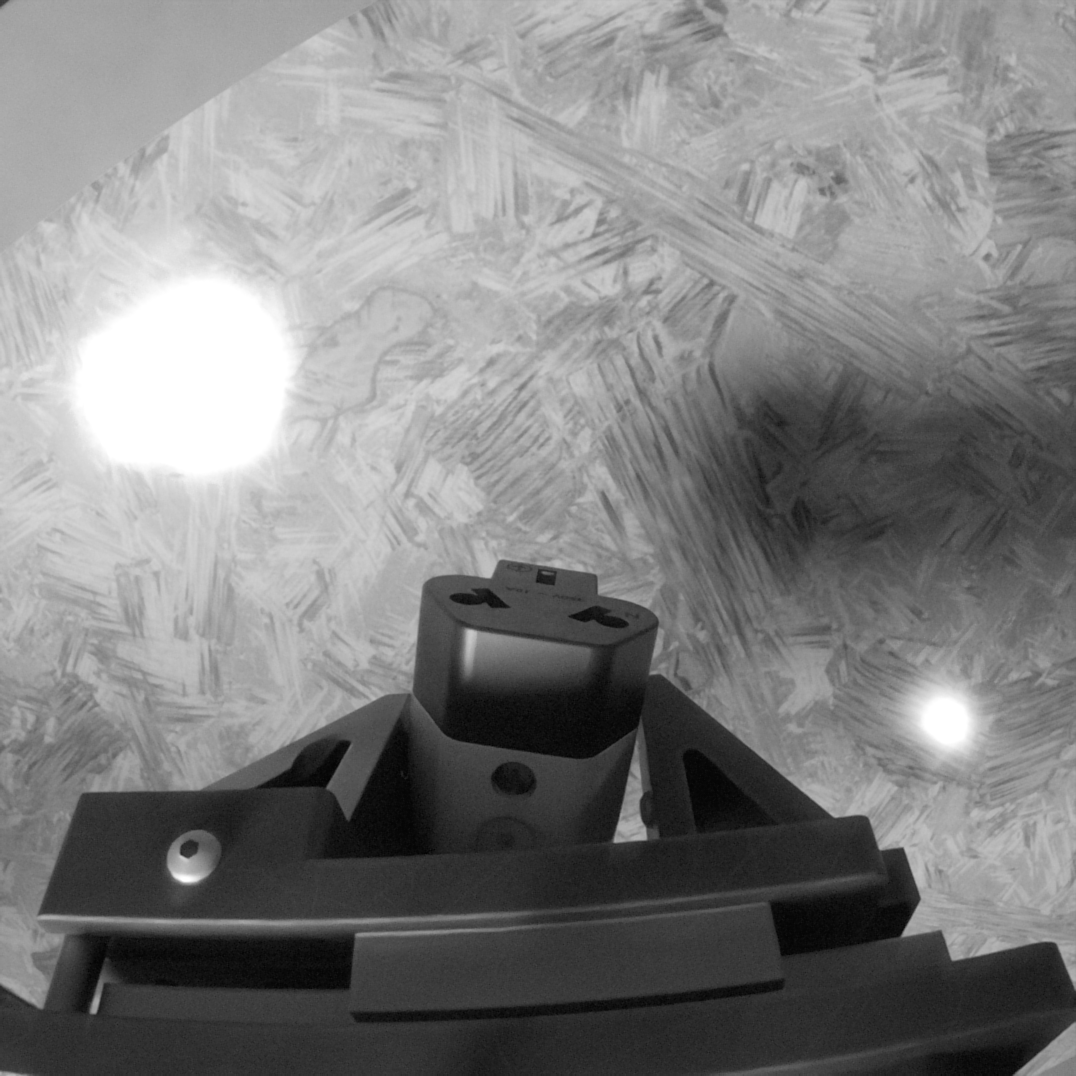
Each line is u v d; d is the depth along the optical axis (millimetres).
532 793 112
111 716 264
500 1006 68
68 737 265
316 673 266
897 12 206
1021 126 221
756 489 257
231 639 258
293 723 272
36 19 183
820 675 285
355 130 206
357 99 203
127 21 188
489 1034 64
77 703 261
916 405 252
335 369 230
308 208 213
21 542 238
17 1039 60
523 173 216
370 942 73
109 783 274
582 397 241
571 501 253
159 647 256
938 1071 63
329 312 224
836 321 240
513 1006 68
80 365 220
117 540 241
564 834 114
